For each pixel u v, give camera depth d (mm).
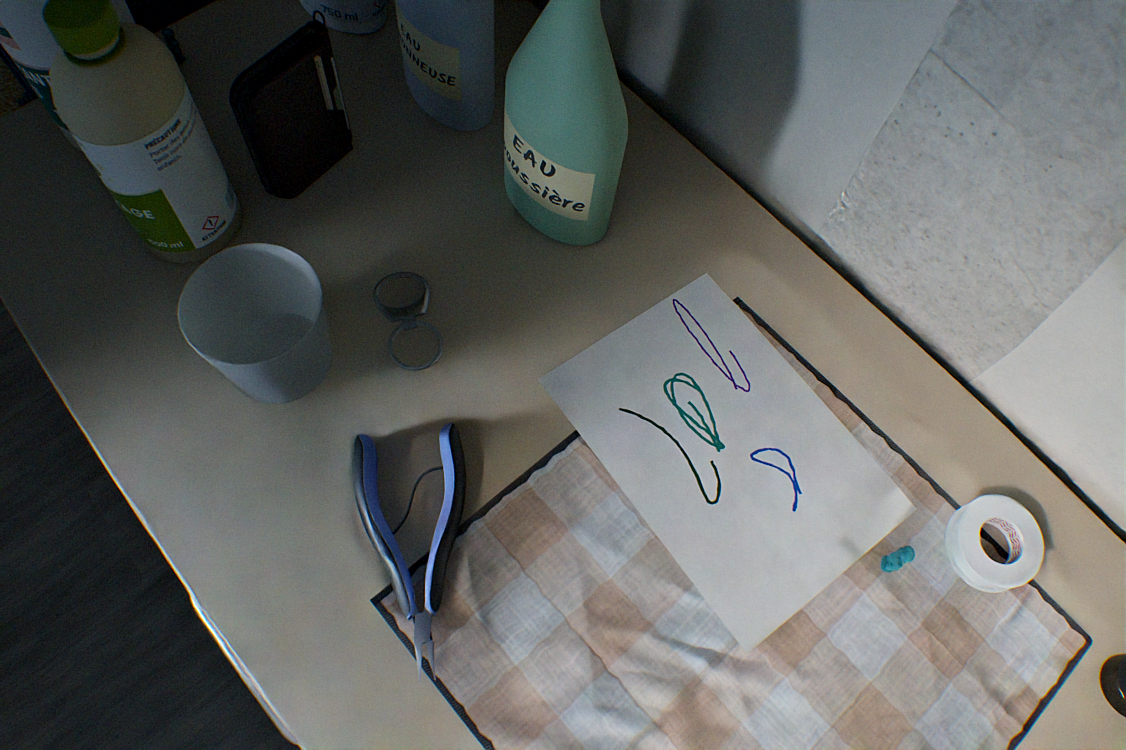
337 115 555
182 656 1173
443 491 497
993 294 505
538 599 473
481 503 495
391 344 532
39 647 1158
